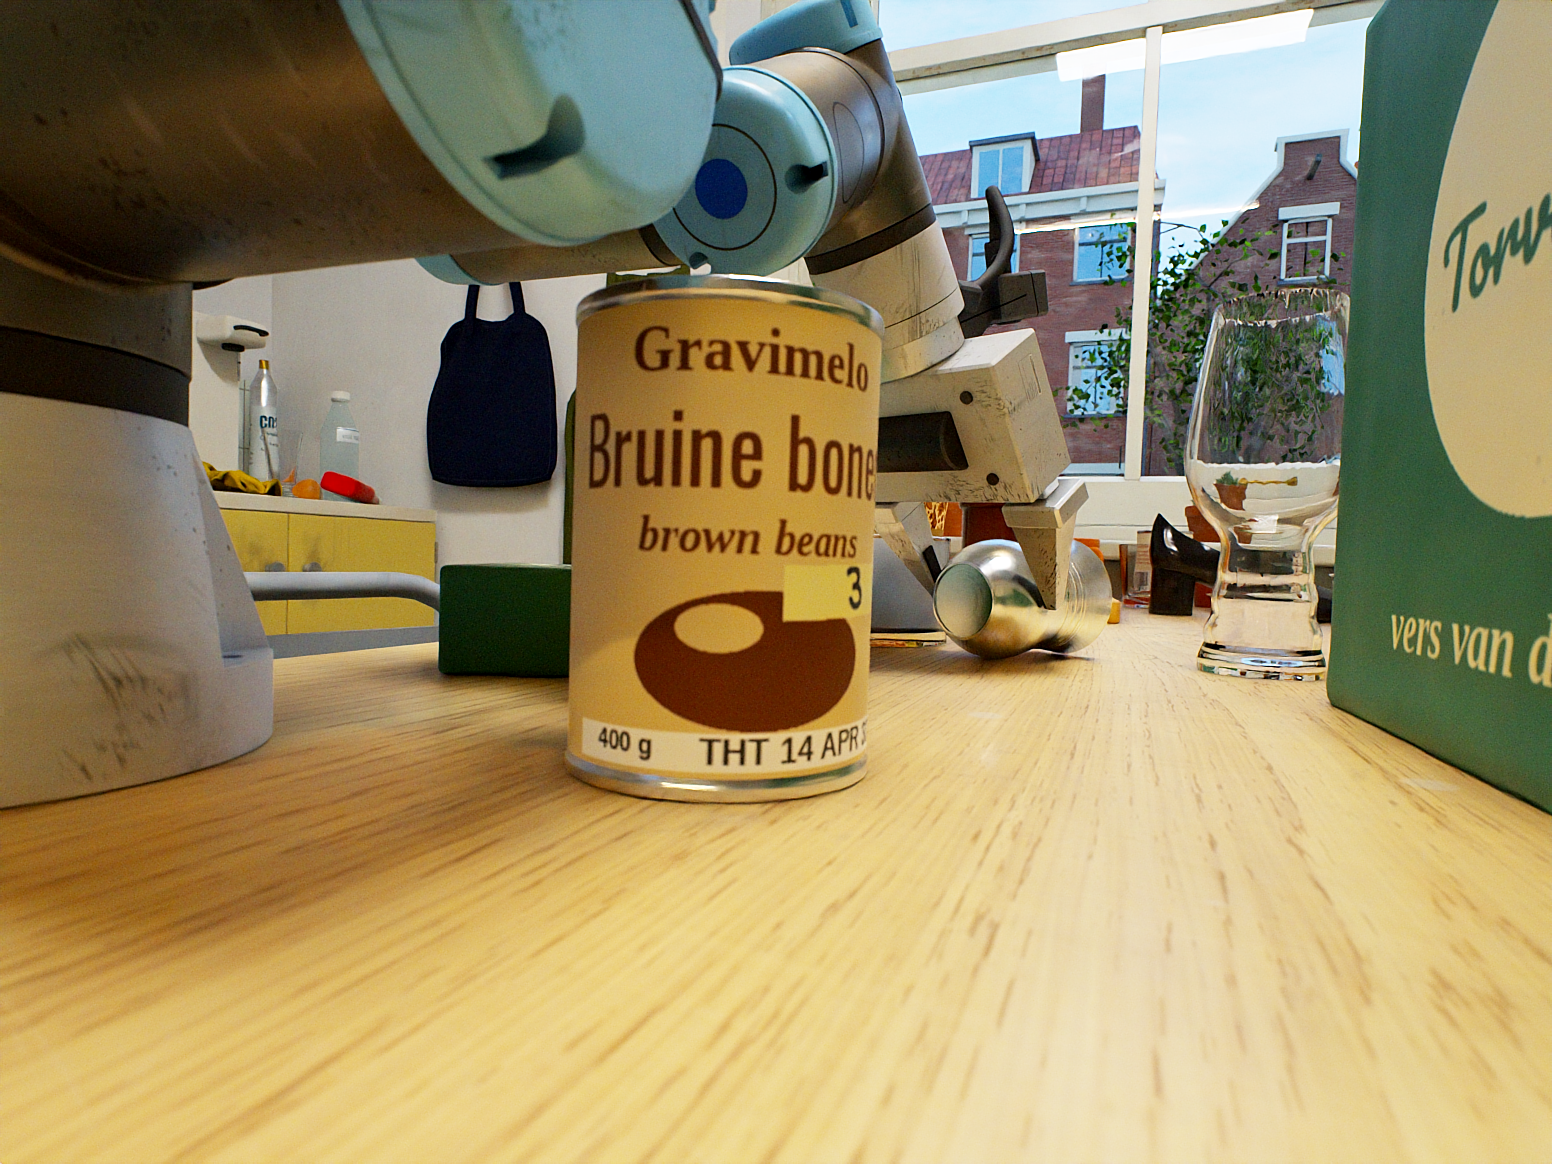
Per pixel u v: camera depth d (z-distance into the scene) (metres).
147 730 0.185
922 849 0.160
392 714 0.271
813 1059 0.092
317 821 0.165
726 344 0.181
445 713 0.276
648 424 0.185
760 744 0.186
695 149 0.169
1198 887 0.146
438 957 0.112
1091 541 1.279
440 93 0.123
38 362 0.181
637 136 0.149
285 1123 0.079
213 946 0.113
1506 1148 0.081
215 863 0.142
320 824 0.163
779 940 0.120
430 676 0.353
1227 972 0.115
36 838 0.150
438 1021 0.097
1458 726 0.243
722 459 0.182
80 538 0.181
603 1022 0.098
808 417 0.187
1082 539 1.275
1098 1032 0.099
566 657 0.359
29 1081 0.084
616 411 0.189
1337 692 0.347
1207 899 0.140
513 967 0.110
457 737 0.241
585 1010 0.100
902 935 0.123
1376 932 0.130
